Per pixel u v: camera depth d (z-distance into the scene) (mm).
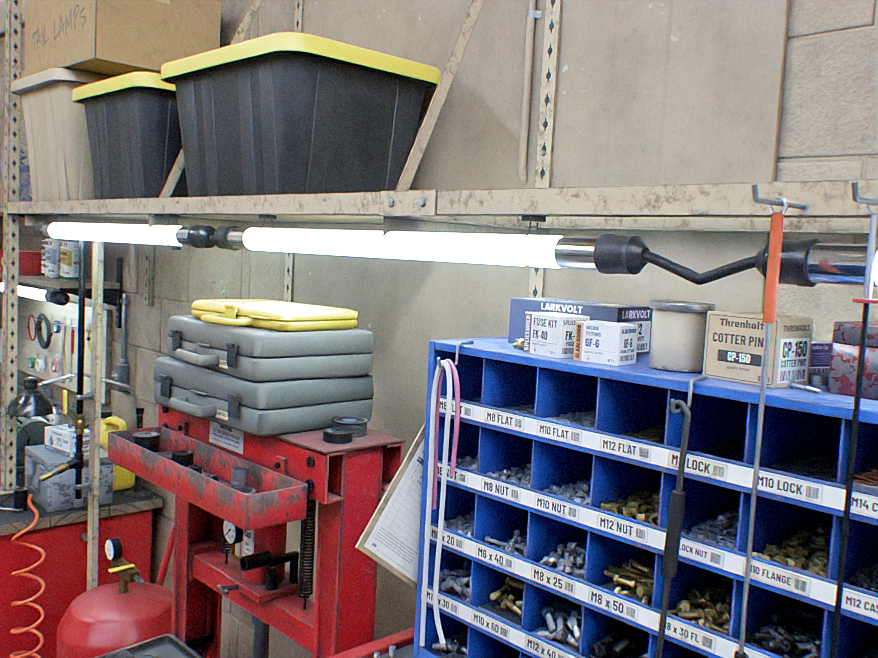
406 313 2139
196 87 2007
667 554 1025
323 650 1651
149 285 3178
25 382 2960
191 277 2979
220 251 2831
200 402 1774
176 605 2095
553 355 1223
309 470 1598
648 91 1624
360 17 2250
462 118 1984
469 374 1429
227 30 2772
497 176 1908
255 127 1845
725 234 1516
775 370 1017
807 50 1420
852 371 982
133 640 2299
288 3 2517
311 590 1772
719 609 1082
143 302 3209
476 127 1952
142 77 2180
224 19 2784
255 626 1891
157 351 3188
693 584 1154
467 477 1316
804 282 983
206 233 1997
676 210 1091
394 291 2171
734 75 1498
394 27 2152
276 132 1789
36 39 2735
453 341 1378
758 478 976
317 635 1665
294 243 1719
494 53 1908
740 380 1053
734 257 1504
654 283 1622
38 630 2877
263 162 1840
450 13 2006
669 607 1115
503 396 1331
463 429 1432
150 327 3221
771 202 909
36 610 2866
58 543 2895
